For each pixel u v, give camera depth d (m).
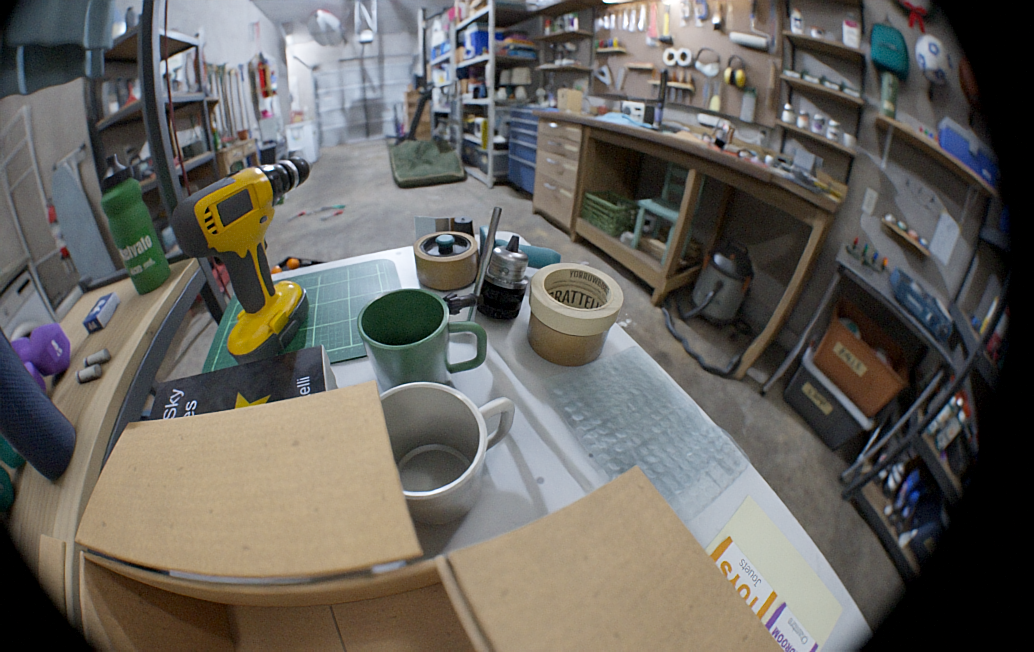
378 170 4.271
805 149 0.861
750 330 1.307
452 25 3.220
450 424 0.208
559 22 2.159
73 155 0.497
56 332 0.116
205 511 0.063
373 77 6.915
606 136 1.621
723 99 1.221
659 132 1.306
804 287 1.024
